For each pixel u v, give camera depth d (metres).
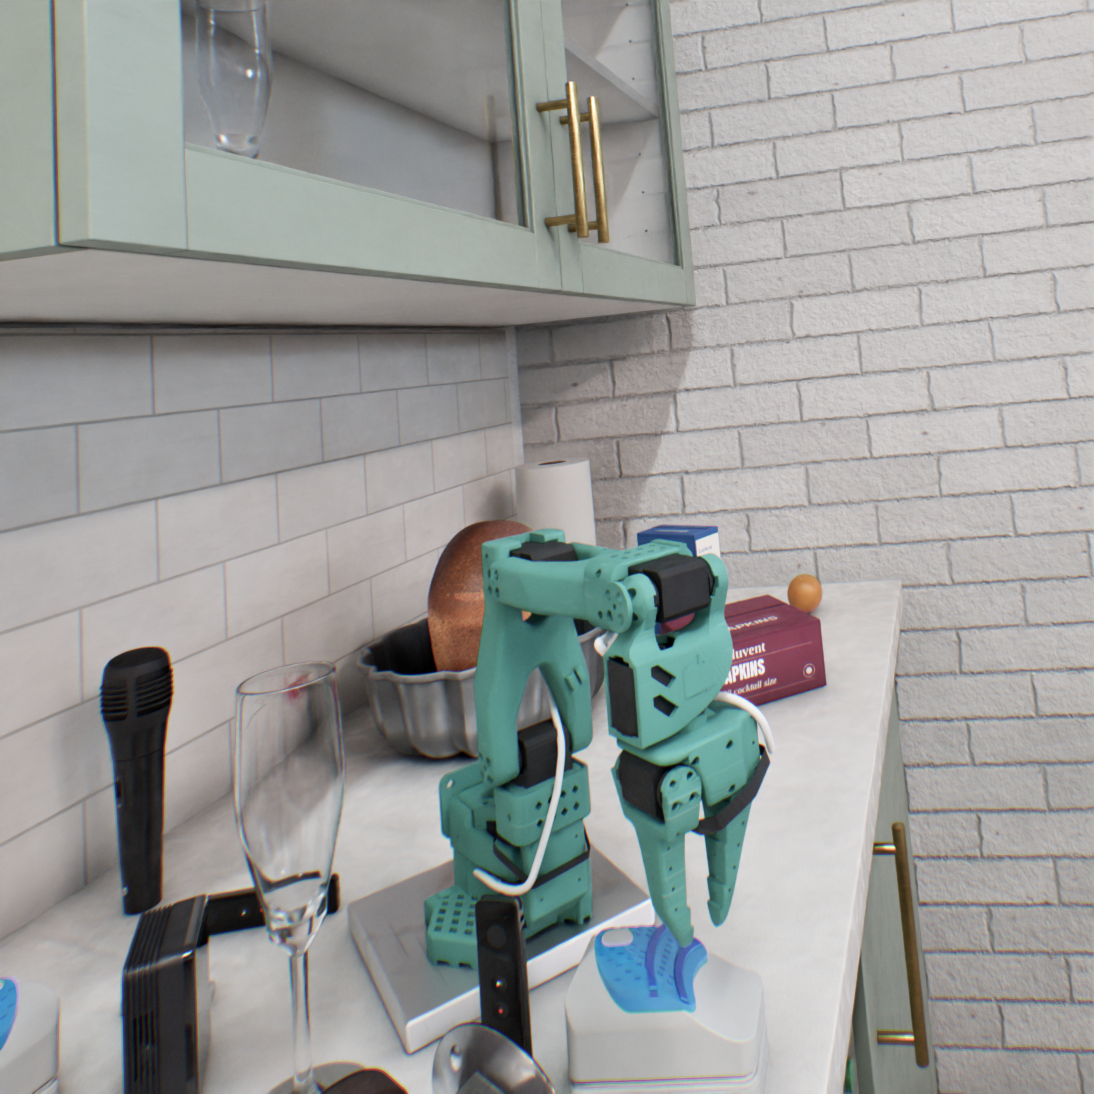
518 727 0.865
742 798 0.437
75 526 0.736
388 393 1.170
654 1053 0.439
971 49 1.465
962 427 1.419
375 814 0.781
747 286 1.500
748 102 1.525
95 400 0.766
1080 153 1.421
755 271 1.499
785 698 0.947
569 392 1.540
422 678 0.844
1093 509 1.375
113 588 0.763
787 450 1.466
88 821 0.719
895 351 1.448
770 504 1.464
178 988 0.470
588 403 1.532
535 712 0.876
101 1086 0.497
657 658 0.427
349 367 1.099
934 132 1.465
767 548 1.459
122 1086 0.495
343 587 1.044
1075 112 1.427
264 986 0.568
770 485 1.466
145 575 0.794
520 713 0.865
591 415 1.530
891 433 1.438
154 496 0.812
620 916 0.577
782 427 1.470
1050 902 1.342
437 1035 0.505
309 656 0.978
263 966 0.588
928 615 1.406
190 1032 0.469
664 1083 0.439
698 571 0.455
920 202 1.460
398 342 1.205
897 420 1.438
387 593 1.122
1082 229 1.411
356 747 0.931
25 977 0.601
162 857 0.686
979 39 1.464
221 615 0.869
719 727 0.440
